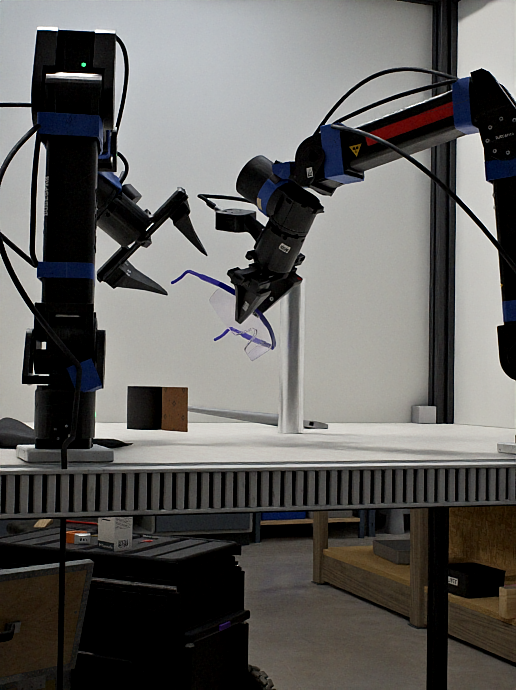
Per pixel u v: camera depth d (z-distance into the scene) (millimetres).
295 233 1439
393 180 2256
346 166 1385
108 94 1128
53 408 1064
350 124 2225
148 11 2084
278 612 4281
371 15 2247
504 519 4479
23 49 2001
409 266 2264
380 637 3887
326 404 2192
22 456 1071
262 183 1441
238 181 1461
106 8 2056
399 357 2251
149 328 2070
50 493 1003
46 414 1066
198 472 1058
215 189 2122
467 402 2197
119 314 2051
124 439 1474
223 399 2118
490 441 1570
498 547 4514
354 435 1686
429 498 1137
